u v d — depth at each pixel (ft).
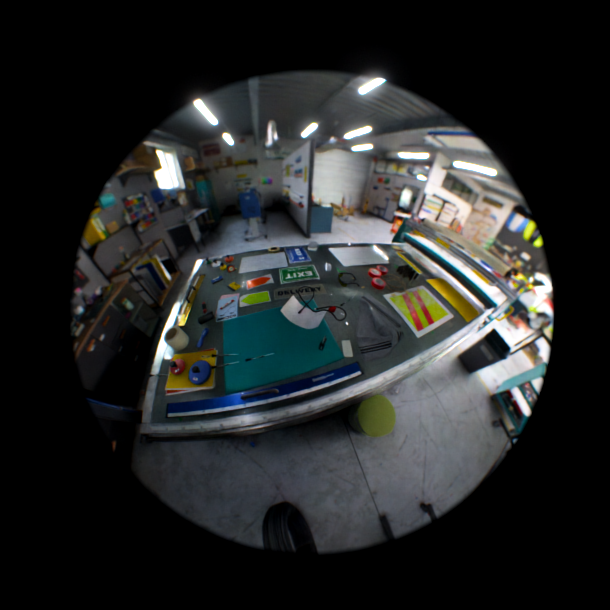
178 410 1.480
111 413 0.928
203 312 2.716
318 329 2.686
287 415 1.713
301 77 3.344
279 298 3.120
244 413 1.692
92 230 2.358
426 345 2.562
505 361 4.980
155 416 1.377
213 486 2.267
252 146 14.062
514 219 10.611
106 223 3.241
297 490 2.530
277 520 1.419
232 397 1.751
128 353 3.479
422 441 3.276
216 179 15.931
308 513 2.102
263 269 3.900
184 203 10.577
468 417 3.515
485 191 13.365
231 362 2.140
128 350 3.498
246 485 2.472
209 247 11.547
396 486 2.471
